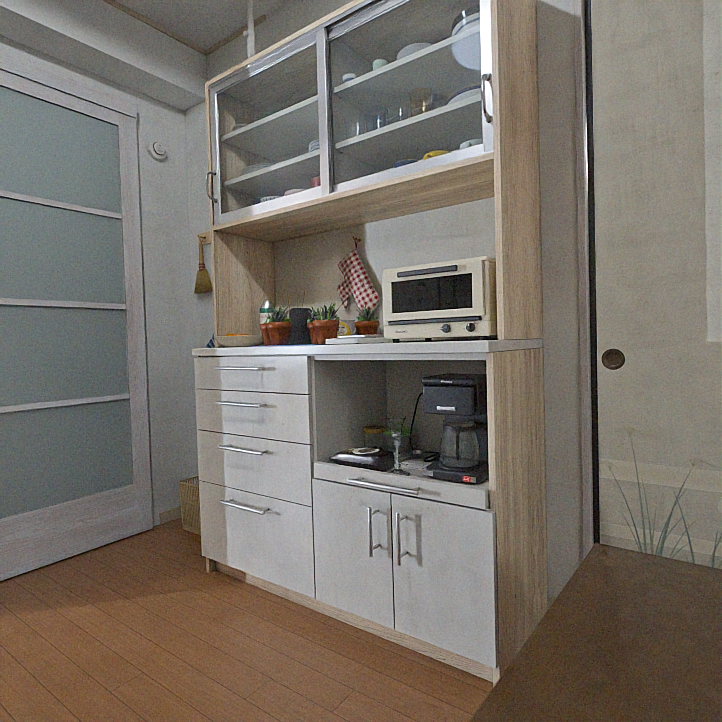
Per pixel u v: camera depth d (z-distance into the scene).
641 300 1.398
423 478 1.323
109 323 2.242
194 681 1.295
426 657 1.366
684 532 1.358
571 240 1.479
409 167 1.433
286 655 1.393
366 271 1.886
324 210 1.699
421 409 1.790
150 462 2.427
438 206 1.690
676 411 1.359
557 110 1.488
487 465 1.394
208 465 1.857
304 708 1.188
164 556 2.081
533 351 1.455
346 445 1.674
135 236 2.331
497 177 1.250
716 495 1.312
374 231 1.882
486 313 1.285
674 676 0.635
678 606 0.798
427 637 1.312
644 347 1.399
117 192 2.276
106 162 2.236
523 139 1.394
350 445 1.693
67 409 2.094
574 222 1.472
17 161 1.950
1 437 1.900
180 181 2.574
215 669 1.341
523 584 1.366
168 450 2.507
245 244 2.075
